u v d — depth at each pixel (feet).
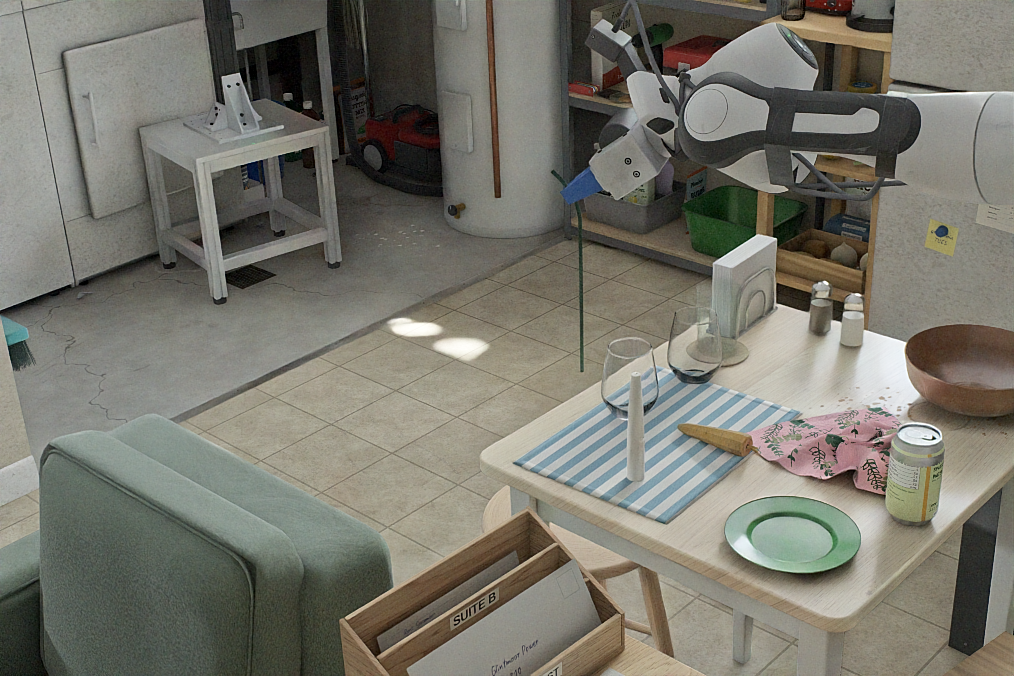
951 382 6.921
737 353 7.324
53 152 13.794
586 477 6.316
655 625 8.122
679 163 15.215
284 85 18.908
